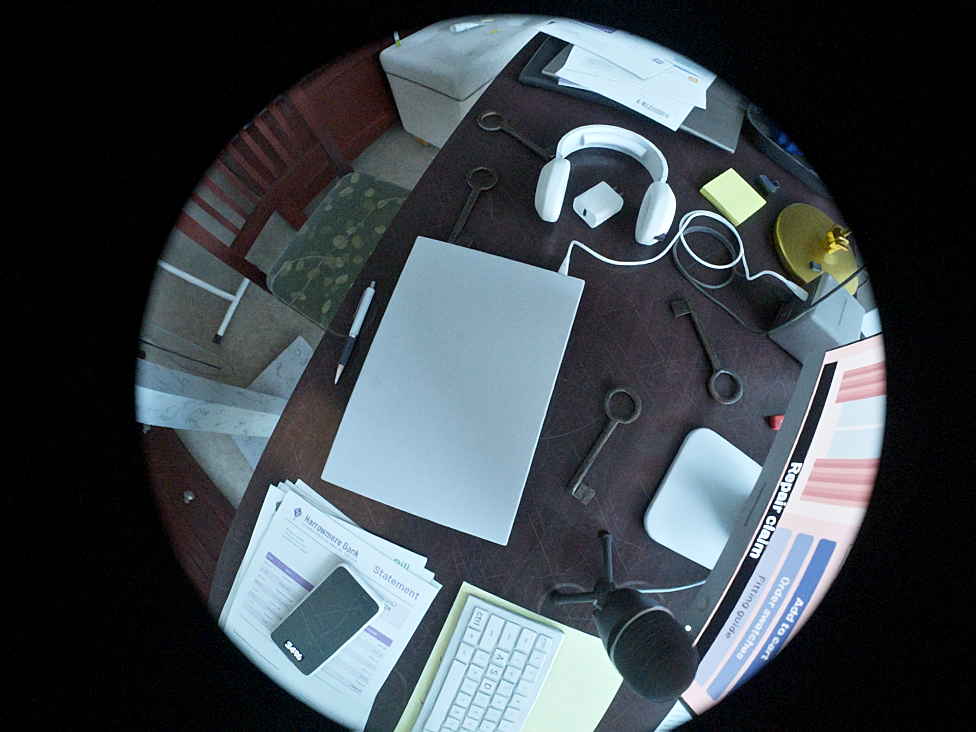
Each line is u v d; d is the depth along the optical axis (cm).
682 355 40.1
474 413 37.0
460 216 43.1
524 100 48.4
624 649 22.0
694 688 20.0
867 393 20.7
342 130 114.7
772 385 39.2
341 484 35.7
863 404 20.7
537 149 45.2
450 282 40.0
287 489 37.3
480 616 33.9
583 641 34.1
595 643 34.0
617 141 44.0
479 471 35.8
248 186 120.8
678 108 44.4
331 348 40.8
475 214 44.2
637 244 43.0
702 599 25.4
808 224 41.5
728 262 42.5
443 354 38.3
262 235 130.0
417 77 95.2
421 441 36.5
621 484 37.3
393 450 36.3
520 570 35.7
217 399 75.7
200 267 128.2
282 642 32.7
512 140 46.7
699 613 25.0
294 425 39.1
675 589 34.0
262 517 36.6
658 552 35.8
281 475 37.9
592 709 32.4
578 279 39.9
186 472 93.9
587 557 35.9
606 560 33.5
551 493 37.3
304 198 121.1
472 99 99.3
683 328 40.7
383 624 34.2
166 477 84.1
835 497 19.4
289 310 122.8
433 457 36.1
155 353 121.0
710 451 36.8
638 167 45.5
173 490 83.0
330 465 36.1
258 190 102.0
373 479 35.7
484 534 34.6
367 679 33.0
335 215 77.9
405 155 136.0
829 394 25.0
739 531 26.6
